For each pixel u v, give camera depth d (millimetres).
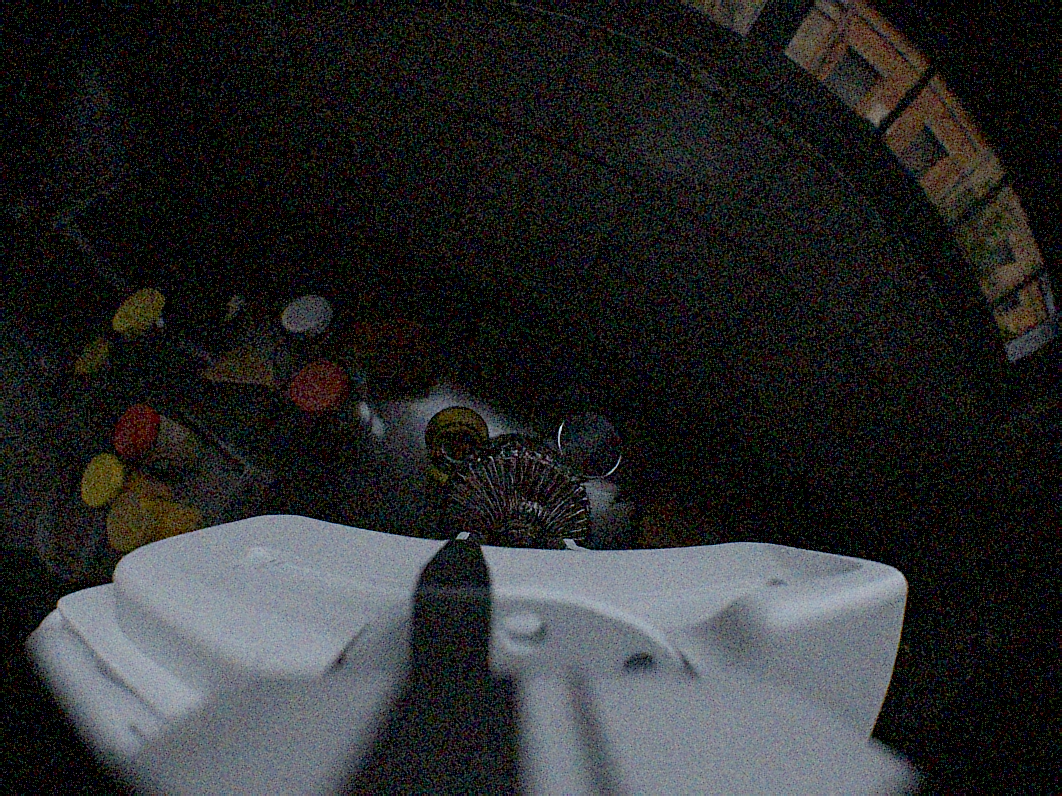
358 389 394
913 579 445
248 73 199
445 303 475
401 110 232
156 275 363
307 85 216
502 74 180
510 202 294
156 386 292
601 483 424
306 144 298
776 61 109
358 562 62
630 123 182
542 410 455
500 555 81
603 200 251
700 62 138
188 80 198
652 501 413
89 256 178
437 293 461
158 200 429
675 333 341
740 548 82
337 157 308
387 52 176
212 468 282
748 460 445
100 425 229
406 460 369
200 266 404
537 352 373
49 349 195
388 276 476
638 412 486
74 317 244
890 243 134
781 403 334
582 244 303
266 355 348
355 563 61
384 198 349
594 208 262
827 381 269
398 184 322
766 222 192
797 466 408
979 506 193
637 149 198
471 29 149
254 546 54
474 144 248
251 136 301
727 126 150
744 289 252
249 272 430
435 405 415
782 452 404
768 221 190
